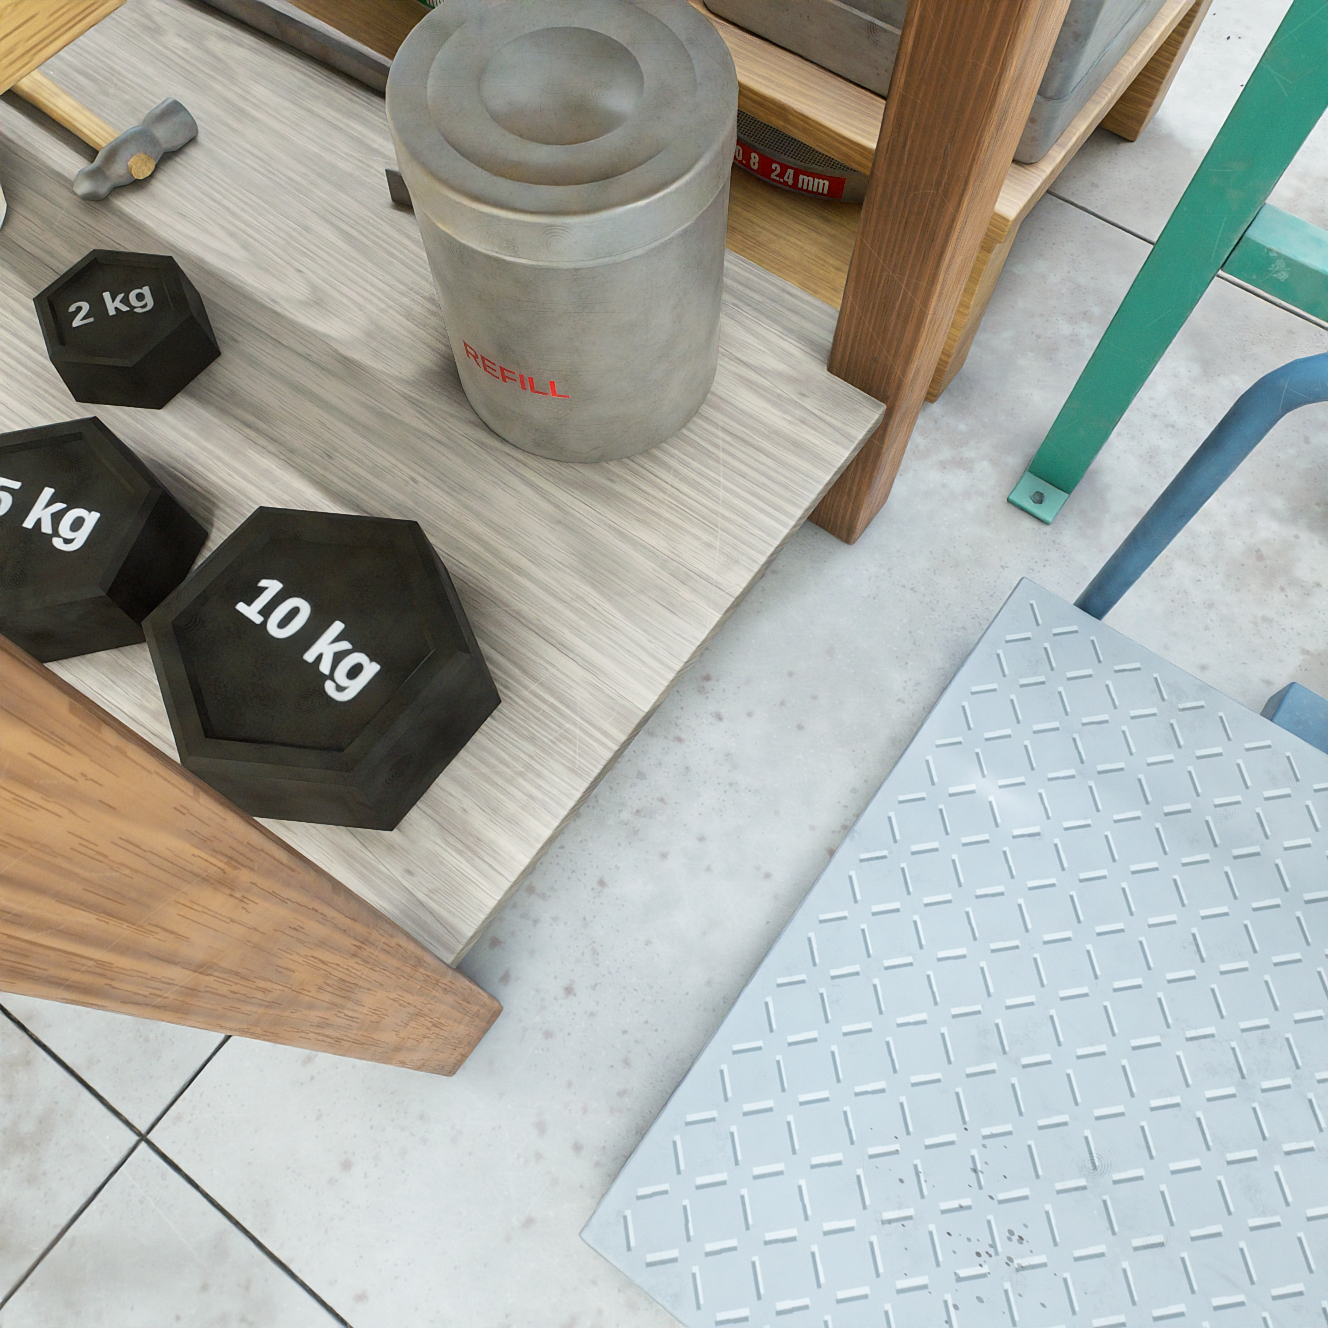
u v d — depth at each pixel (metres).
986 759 0.687
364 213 0.754
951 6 0.461
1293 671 0.816
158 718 0.609
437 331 0.715
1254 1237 0.583
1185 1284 0.574
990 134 0.499
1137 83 0.980
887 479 0.810
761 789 0.780
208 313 0.720
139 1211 0.674
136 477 0.603
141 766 0.219
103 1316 0.653
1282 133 0.558
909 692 0.809
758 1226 0.585
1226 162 0.587
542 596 0.639
